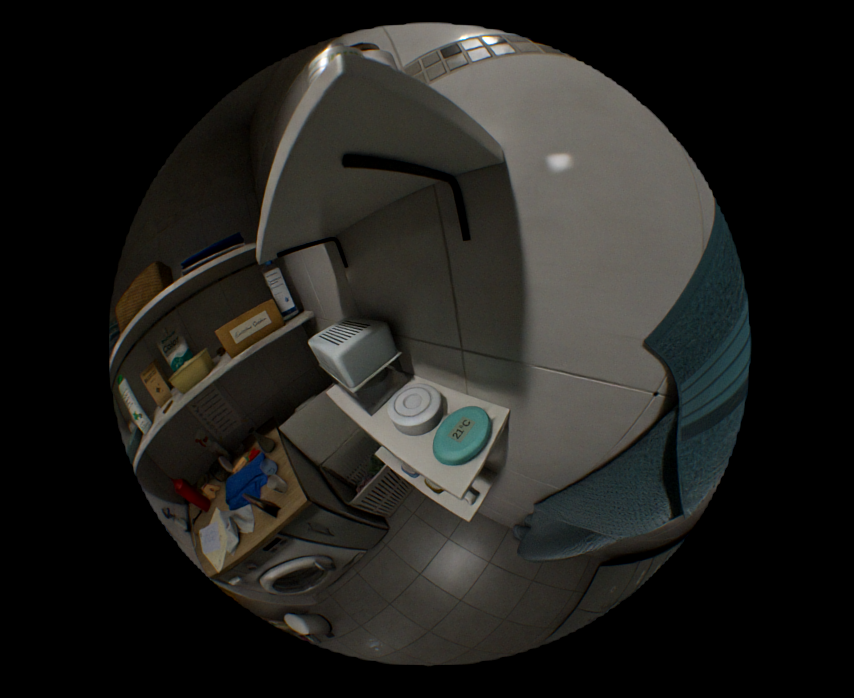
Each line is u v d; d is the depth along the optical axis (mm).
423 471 205
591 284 119
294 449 754
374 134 53
